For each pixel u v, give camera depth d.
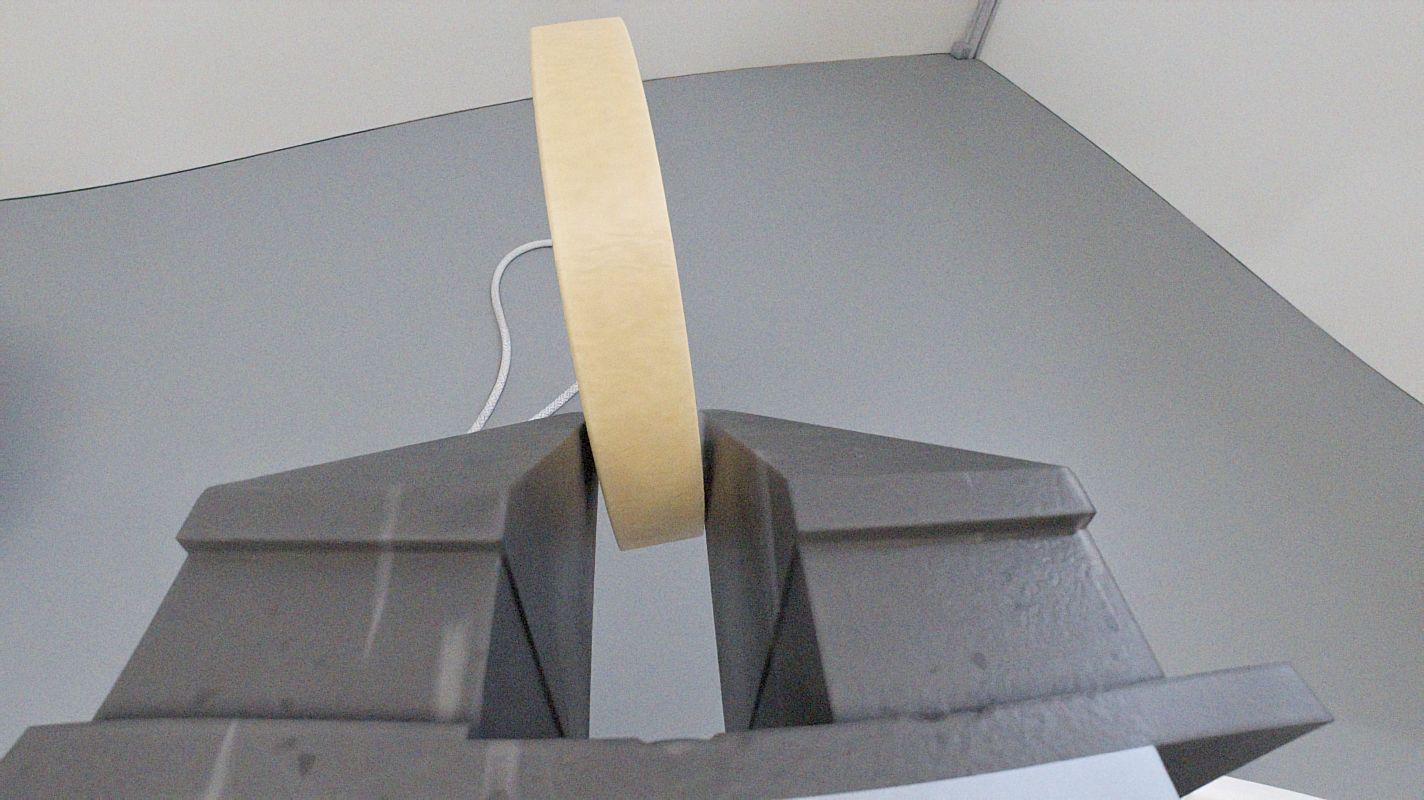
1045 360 0.487
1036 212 0.612
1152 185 0.682
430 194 0.515
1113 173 0.691
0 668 0.276
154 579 0.308
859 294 0.502
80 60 0.421
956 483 0.052
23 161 0.447
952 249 0.553
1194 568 0.391
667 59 0.656
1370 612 0.387
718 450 0.102
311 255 0.460
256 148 0.522
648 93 0.649
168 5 0.420
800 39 0.709
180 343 0.399
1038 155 0.685
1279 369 0.526
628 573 0.349
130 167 0.482
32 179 0.457
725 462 0.093
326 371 0.401
